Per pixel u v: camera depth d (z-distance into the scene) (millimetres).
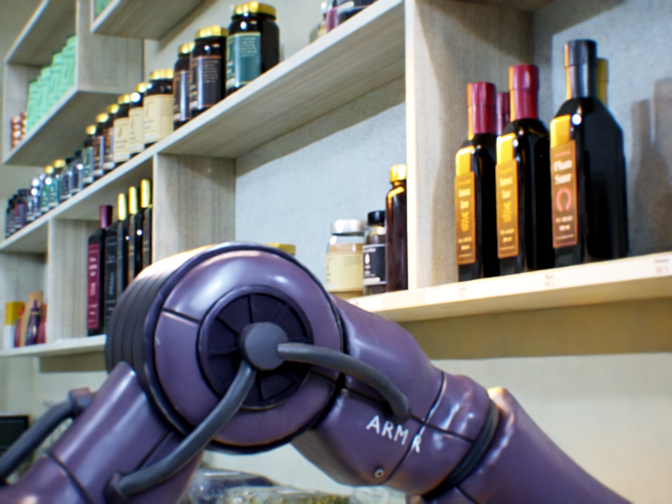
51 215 3241
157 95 2437
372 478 432
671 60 1210
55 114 3284
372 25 1497
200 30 2168
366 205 1840
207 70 2145
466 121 1390
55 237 3255
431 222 1358
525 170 1198
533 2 1410
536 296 1193
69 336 3243
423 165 1361
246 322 399
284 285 408
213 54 2147
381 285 1483
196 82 2153
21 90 4083
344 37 1549
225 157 2383
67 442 399
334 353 398
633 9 1269
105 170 2760
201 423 390
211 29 2159
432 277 1351
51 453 400
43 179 3437
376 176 1812
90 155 2941
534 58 1436
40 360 4187
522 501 451
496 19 1422
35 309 3606
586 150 1107
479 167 1271
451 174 1375
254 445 406
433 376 446
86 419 402
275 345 392
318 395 412
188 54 2262
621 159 1181
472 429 445
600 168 1112
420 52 1375
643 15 1253
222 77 2145
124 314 424
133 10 2713
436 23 1387
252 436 401
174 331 393
